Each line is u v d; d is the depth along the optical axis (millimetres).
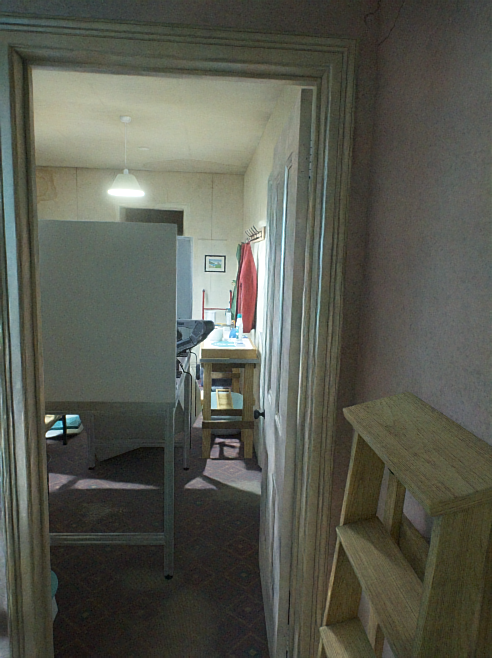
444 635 650
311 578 1455
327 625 1053
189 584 2271
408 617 741
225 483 3299
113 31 1174
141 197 5810
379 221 1213
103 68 1255
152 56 1206
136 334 2094
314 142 1327
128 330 2090
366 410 955
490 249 735
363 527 984
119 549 2525
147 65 1253
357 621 1044
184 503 3015
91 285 2052
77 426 4160
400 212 1082
